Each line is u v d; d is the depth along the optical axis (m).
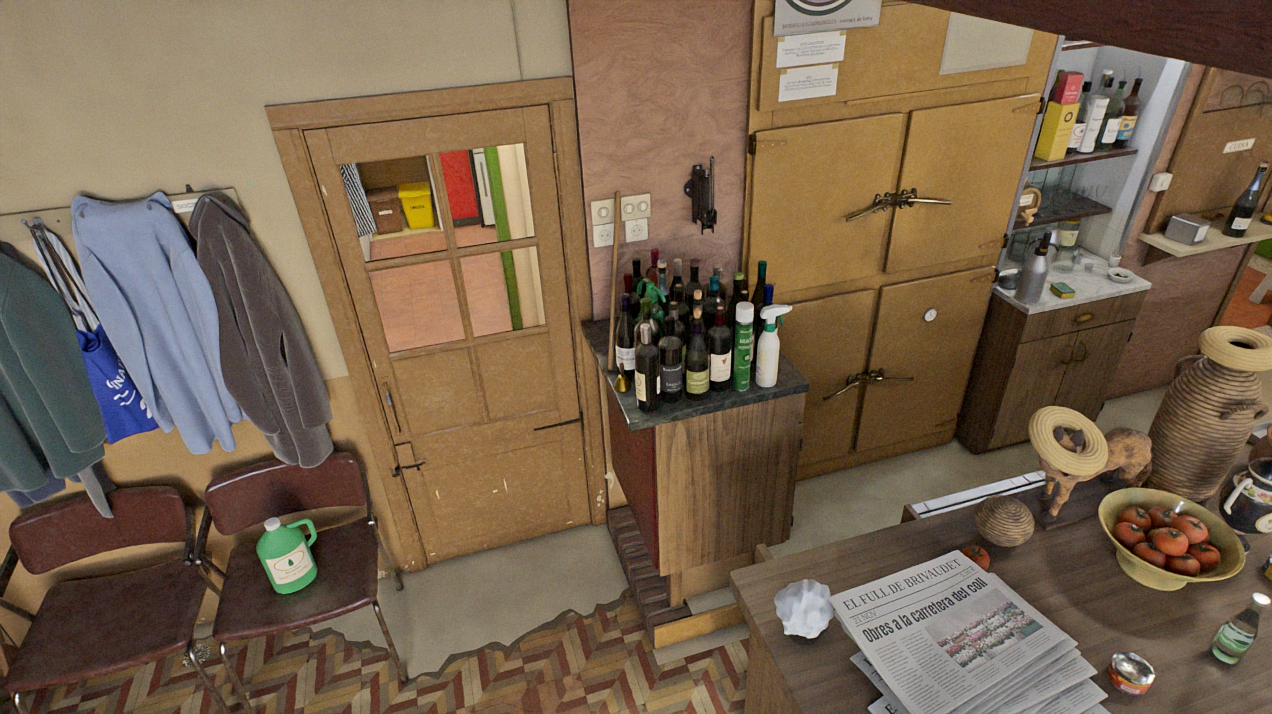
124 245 2.166
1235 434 1.860
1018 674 1.534
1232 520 1.808
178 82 2.070
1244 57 0.514
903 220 2.983
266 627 2.506
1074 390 3.651
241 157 2.214
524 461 3.164
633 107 2.453
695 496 2.597
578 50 2.306
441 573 3.260
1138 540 1.781
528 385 2.970
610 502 3.385
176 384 2.374
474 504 3.205
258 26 2.058
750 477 2.633
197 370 2.355
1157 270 3.694
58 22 1.927
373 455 2.907
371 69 2.196
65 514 2.556
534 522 3.366
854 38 2.516
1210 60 0.541
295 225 2.362
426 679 2.838
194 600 2.594
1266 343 1.805
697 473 2.540
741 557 2.939
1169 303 3.860
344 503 2.787
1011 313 3.350
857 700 1.574
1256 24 0.494
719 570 2.939
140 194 2.186
